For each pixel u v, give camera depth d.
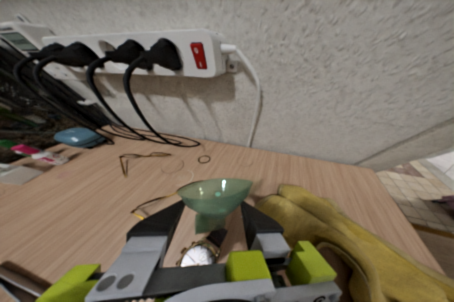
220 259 0.141
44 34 0.189
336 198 0.200
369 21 0.105
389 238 0.157
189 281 0.061
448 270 0.578
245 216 0.123
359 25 0.108
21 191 0.212
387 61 0.122
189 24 0.140
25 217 0.178
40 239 0.157
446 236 0.682
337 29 0.113
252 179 0.231
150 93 0.256
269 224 0.101
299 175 0.238
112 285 0.053
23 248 0.150
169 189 0.214
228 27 0.133
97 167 0.257
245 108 0.222
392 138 0.194
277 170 0.248
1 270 0.130
